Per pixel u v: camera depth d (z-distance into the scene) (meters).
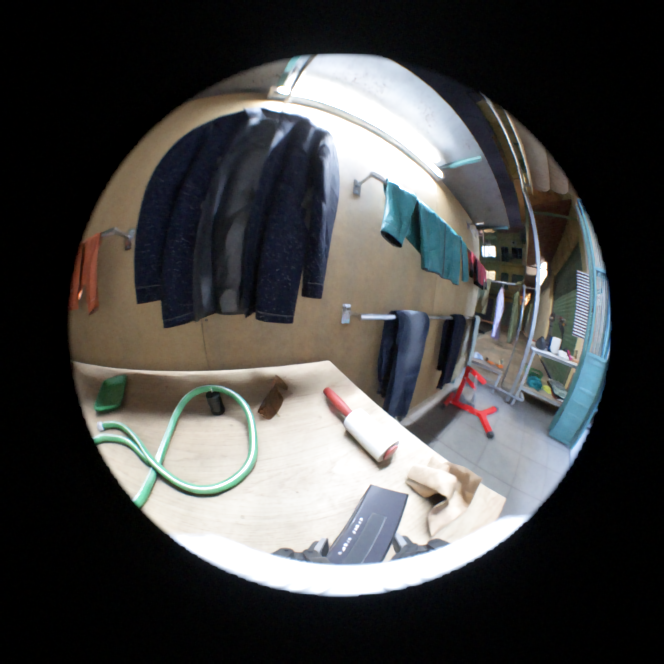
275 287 0.330
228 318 0.417
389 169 0.543
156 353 0.293
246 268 0.298
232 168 0.234
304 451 0.222
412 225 0.589
